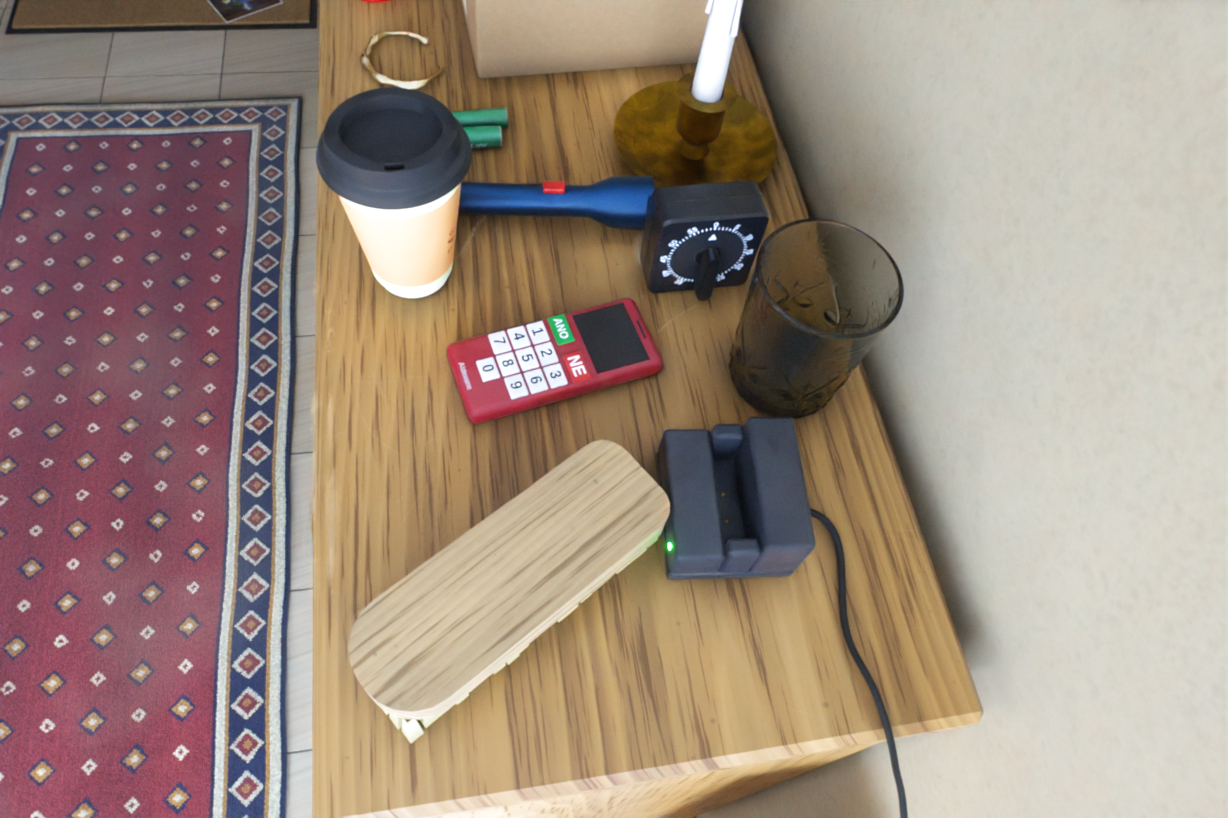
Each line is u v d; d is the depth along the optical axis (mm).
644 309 543
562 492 426
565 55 634
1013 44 398
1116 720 371
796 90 649
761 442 446
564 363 500
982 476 456
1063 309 382
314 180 1811
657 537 439
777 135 637
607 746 410
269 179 1784
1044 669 418
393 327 517
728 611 450
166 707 1260
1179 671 334
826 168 610
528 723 411
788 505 429
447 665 378
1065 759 407
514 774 399
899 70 500
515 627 390
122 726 1241
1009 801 456
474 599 395
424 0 674
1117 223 345
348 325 515
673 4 617
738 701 427
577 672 426
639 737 413
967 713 435
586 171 598
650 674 429
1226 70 290
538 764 403
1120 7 333
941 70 458
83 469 1431
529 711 414
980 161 432
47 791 1189
